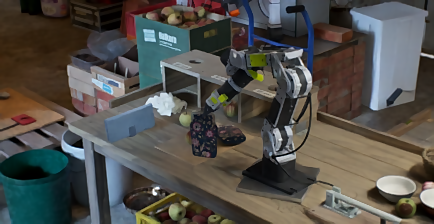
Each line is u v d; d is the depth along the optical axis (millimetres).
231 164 2409
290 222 2071
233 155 2470
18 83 5372
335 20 5665
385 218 1971
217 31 3563
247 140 2567
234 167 2389
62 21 6882
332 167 2374
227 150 2502
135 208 3636
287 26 4447
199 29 3467
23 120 4019
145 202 3688
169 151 2498
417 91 5058
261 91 2606
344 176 2316
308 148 2507
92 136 2647
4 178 3354
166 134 2637
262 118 2751
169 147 2527
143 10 4940
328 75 4316
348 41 4333
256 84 2672
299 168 2340
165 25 3521
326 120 2690
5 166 3501
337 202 2110
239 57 2246
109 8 6460
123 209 3674
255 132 2637
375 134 2545
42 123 3995
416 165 2375
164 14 3693
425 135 3383
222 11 4972
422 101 4890
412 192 2124
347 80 4476
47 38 6391
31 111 4155
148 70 3745
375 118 4648
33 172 3636
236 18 4751
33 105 4238
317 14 4508
